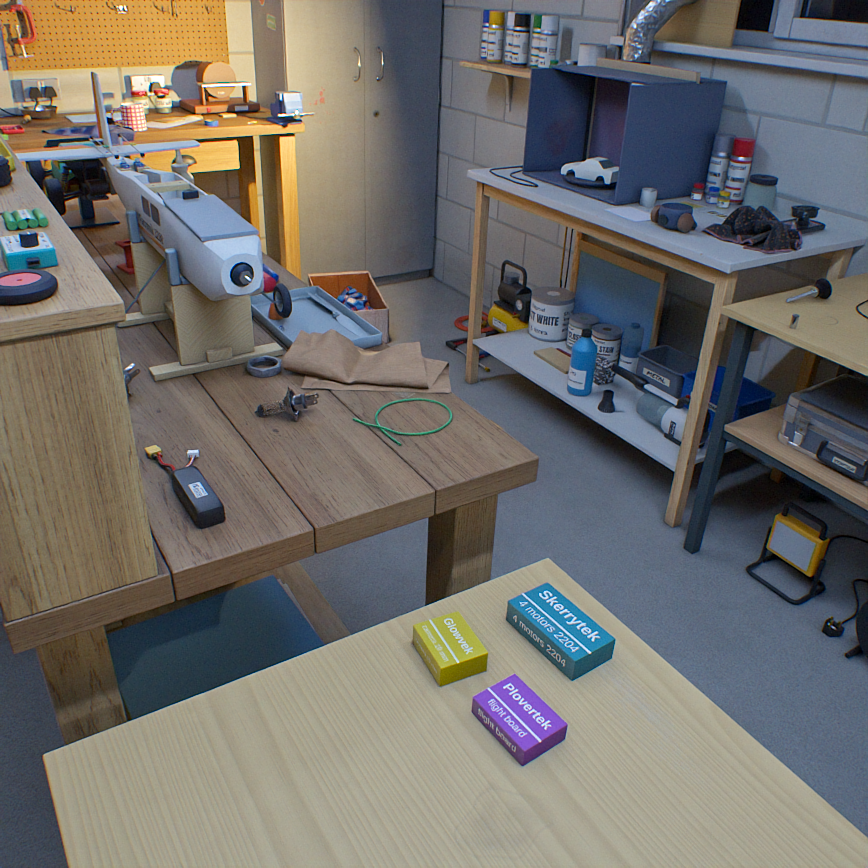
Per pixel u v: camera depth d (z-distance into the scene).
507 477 1.041
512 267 3.787
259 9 3.583
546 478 2.673
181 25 3.522
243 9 3.650
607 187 2.648
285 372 1.251
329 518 0.921
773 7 2.541
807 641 2.039
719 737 0.839
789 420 2.010
